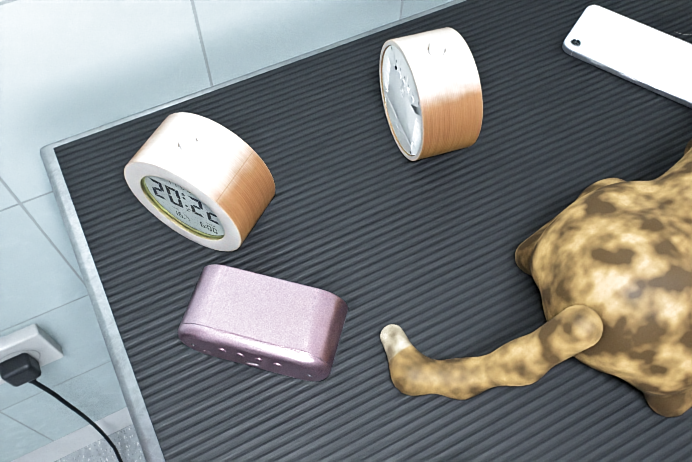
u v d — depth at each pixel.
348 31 0.601
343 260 0.446
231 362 0.407
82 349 0.847
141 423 0.391
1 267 0.635
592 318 0.339
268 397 0.396
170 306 0.426
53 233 0.632
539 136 0.506
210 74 0.561
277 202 0.470
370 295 0.433
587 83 0.536
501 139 0.504
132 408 0.396
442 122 0.430
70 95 0.508
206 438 0.383
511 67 0.544
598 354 0.357
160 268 0.441
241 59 0.565
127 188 0.474
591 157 0.497
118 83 0.521
